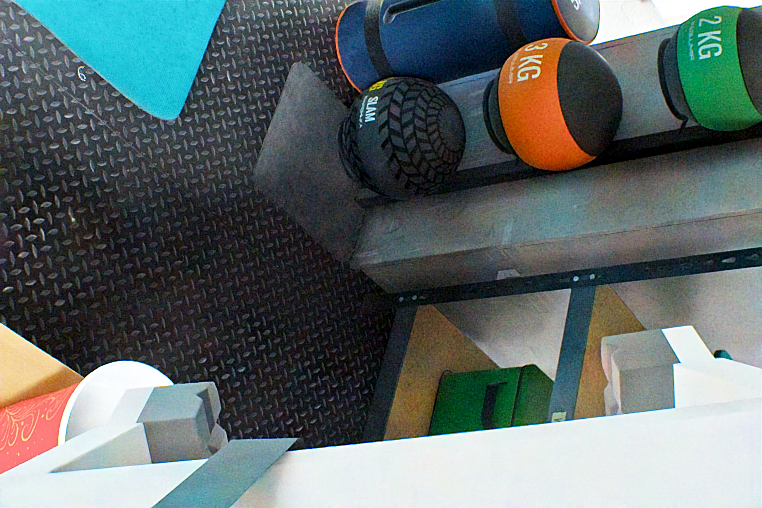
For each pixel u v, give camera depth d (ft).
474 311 7.266
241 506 0.387
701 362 0.520
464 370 7.315
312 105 7.023
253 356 6.379
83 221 5.523
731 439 0.383
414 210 7.095
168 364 5.859
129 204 5.777
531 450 0.397
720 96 5.140
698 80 5.166
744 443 0.379
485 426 6.564
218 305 6.207
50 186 5.383
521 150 5.844
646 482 0.365
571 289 6.298
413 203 7.138
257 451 0.422
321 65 7.197
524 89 5.680
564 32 6.465
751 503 0.342
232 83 6.510
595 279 6.218
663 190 5.968
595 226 6.120
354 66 7.292
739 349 6.821
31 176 5.299
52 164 5.408
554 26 6.451
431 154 6.283
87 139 5.602
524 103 5.683
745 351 6.824
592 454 0.388
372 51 7.146
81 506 0.400
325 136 7.090
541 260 6.505
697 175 5.881
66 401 1.565
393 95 6.310
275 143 6.701
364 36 7.171
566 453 0.392
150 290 5.823
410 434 6.761
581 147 5.732
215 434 0.594
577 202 6.298
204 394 0.574
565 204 6.345
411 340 6.886
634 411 0.532
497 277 6.707
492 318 7.287
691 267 5.868
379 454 0.410
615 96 5.741
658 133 6.001
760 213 5.559
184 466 0.426
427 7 6.870
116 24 5.815
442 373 7.060
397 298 7.089
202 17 6.274
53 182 5.401
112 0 5.810
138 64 5.909
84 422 1.810
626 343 0.557
